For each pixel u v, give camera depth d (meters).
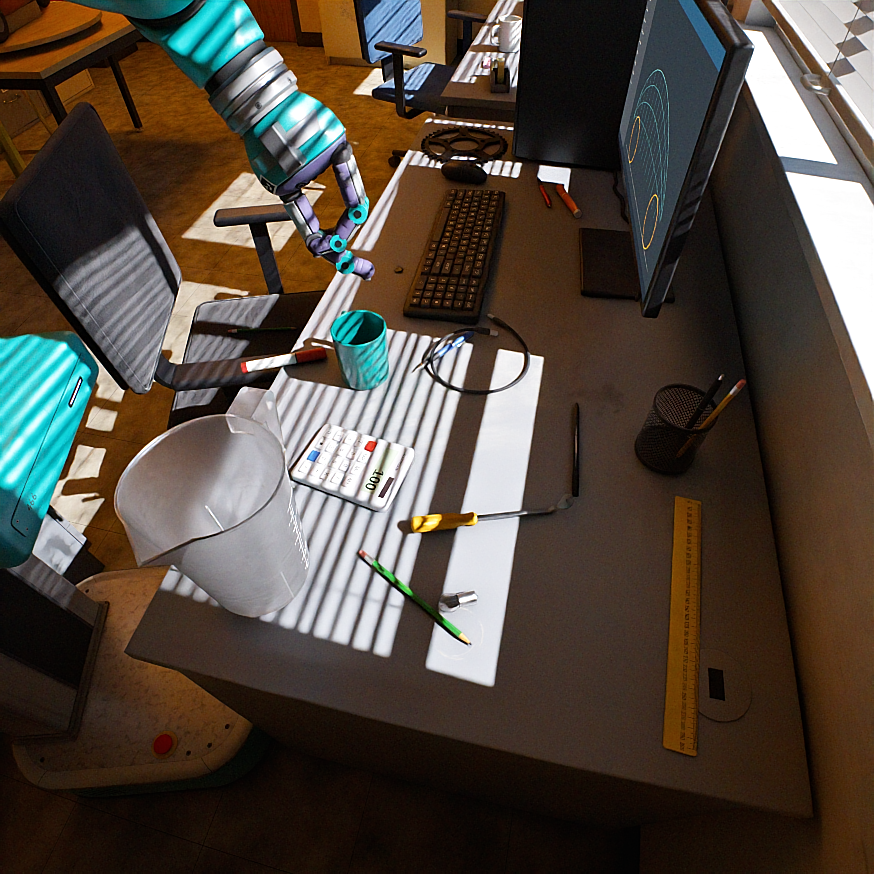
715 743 0.538
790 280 0.782
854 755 0.477
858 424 0.565
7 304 2.194
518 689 0.575
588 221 1.151
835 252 0.605
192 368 0.984
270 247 1.407
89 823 1.091
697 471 0.747
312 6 3.991
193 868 1.047
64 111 1.953
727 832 0.677
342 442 0.767
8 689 0.838
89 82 3.725
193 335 1.368
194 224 2.549
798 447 0.685
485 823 1.096
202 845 1.071
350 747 0.876
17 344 0.639
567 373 0.868
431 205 1.197
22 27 2.006
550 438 0.786
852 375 0.500
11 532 0.515
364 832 1.087
